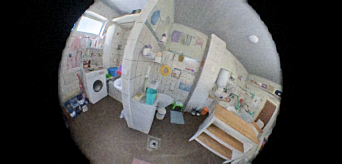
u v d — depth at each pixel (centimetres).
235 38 70.0
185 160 50.2
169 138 94.5
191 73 179.7
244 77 167.1
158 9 36.8
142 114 71.7
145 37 52.4
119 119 90.4
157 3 27.9
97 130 37.7
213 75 151.0
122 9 49.9
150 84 131.3
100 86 104.6
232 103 208.7
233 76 172.7
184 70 179.0
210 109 204.8
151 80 148.7
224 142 44.4
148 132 89.0
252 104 100.0
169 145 79.1
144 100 74.3
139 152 50.2
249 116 89.4
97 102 84.8
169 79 189.8
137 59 57.7
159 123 125.7
